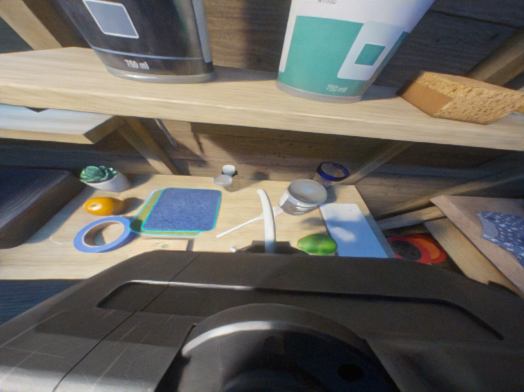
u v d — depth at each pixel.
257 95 0.128
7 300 0.819
